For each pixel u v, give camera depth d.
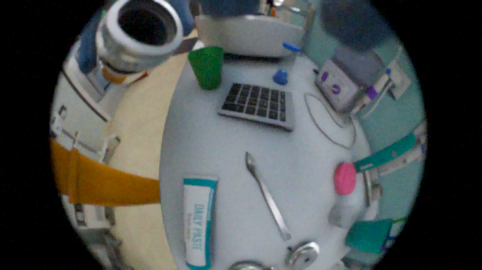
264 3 2.716
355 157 0.151
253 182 0.135
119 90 1.389
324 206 0.114
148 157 0.820
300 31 0.163
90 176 0.075
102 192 0.100
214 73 0.173
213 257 0.081
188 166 0.140
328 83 0.198
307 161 0.149
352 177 0.112
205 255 0.066
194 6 2.367
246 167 0.144
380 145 0.121
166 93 1.209
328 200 0.117
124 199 0.181
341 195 0.118
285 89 0.222
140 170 0.752
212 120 0.175
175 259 0.068
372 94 0.091
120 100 1.210
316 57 0.322
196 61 0.140
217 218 0.111
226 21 0.148
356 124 0.198
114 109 1.114
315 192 0.126
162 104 1.119
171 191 0.122
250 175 0.139
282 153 0.154
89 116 0.467
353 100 0.155
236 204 0.121
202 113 0.181
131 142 0.870
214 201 0.122
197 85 0.216
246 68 0.254
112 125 0.959
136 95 1.233
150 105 1.116
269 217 0.113
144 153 0.833
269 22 0.139
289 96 0.187
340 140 0.169
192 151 0.150
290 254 0.079
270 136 0.166
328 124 0.186
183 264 0.065
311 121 0.185
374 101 0.129
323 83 0.215
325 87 0.213
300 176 0.139
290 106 0.175
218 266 0.072
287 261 0.073
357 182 0.124
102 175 0.125
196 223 0.089
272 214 0.115
